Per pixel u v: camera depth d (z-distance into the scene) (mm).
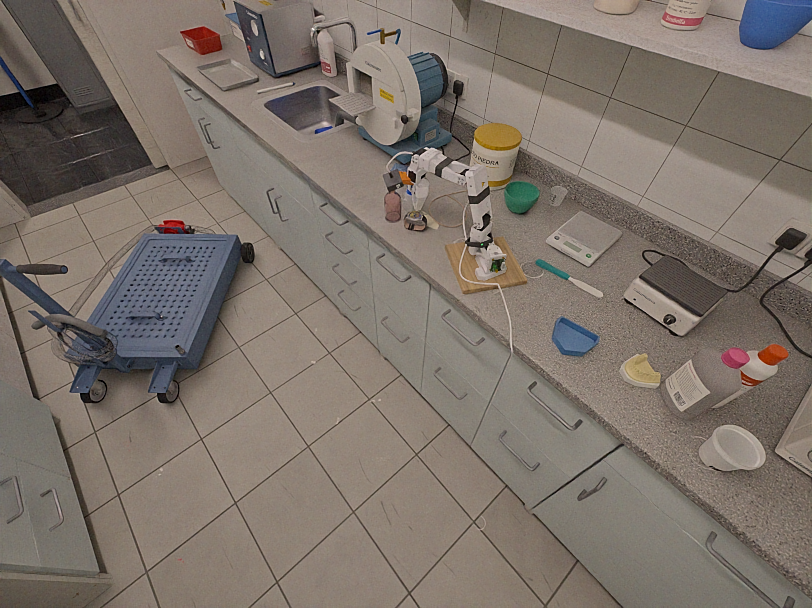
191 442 1628
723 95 838
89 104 3384
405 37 1431
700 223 1000
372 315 1607
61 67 3141
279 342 1942
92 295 2122
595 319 931
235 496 1500
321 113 1829
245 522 1446
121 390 1773
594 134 1086
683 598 938
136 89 2479
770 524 664
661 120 947
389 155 1380
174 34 2439
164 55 1921
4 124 3254
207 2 2452
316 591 1319
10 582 996
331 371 1842
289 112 1729
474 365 1135
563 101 1105
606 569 1172
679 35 717
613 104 1010
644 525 902
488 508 1481
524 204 1120
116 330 1761
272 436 1646
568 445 971
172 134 2762
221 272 1985
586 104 1061
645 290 897
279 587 1326
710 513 690
